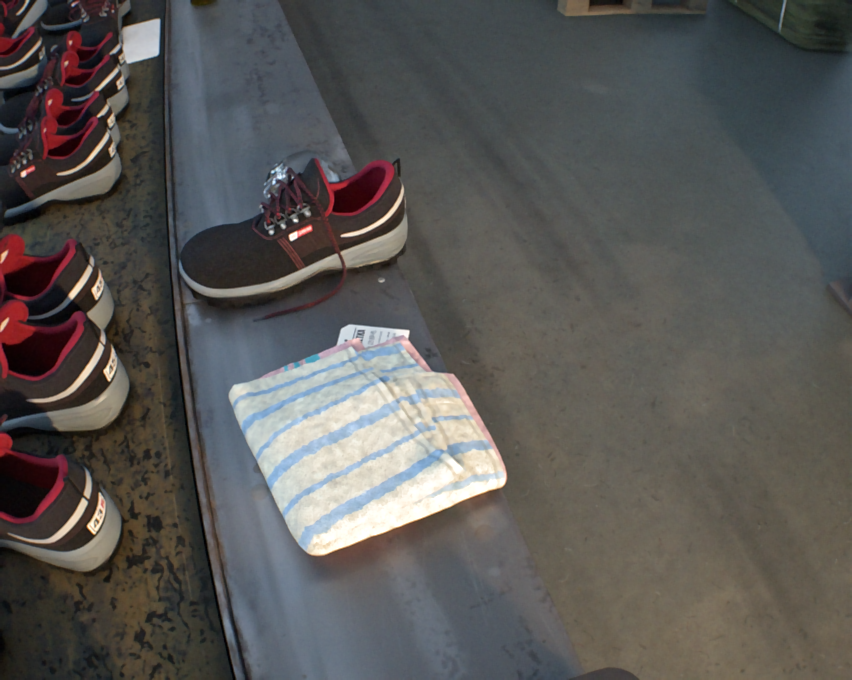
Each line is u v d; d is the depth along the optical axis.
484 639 0.574
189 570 0.614
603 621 1.299
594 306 1.909
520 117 2.613
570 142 2.493
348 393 0.684
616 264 2.030
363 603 0.598
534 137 2.511
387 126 2.558
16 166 0.945
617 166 2.392
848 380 1.715
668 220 2.183
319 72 2.895
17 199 0.960
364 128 2.549
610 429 1.628
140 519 0.649
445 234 2.117
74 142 1.005
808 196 2.323
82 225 0.977
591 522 1.459
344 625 0.583
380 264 0.895
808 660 1.188
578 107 2.685
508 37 3.168
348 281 0.884
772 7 3.478
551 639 0.572
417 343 0.813
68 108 1.061
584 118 2.623
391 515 0.617
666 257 2.056
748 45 3.325
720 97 2.831
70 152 1.016
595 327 1.855
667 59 3.081
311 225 0.813
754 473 1.527
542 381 1.730
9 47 1.136
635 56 3.078
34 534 0.536
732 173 2.397
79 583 0.594
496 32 3.210
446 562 0.627
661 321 1.871
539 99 2.721
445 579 0.615
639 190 2.294
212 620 0.580
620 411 1.664
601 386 1.718
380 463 0.628
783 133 2.645
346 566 0.623
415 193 2.261
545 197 2.252
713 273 2.010
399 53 3.021
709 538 1.416
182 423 0.732
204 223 0.970
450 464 0.615
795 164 2.475
